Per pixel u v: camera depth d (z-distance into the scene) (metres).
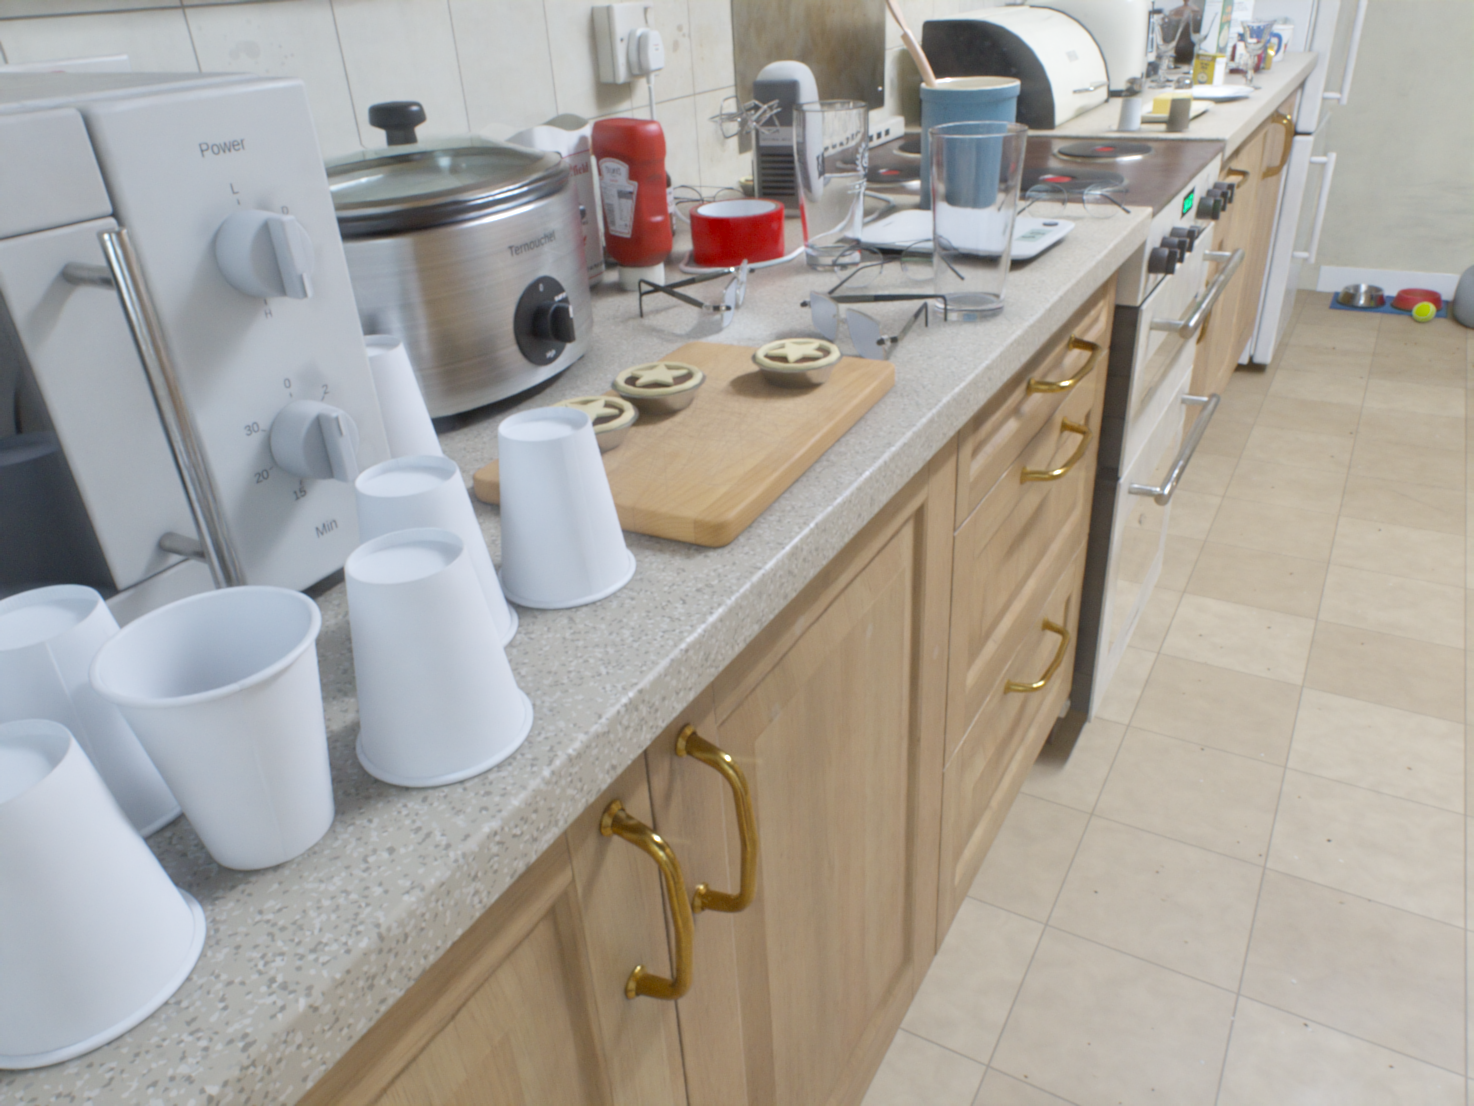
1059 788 1.767
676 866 0.571
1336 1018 1.372
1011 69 1.951
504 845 0.448
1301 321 3.781
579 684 0.522
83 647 0.418
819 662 0.800
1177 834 1.664
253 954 0.387
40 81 0.554
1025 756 1.532
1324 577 2.295
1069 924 1.523
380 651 0.443
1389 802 1.701
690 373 0.800
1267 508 2.580
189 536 0.521
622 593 0.596
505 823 0.446
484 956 0.508
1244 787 1.747
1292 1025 1.366
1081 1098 1.295
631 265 1.136
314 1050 0.377
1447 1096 1.275
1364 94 3.757
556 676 0.529
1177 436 1.984
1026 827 1.693
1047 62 1.958
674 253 1.289
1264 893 1.554
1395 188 3.831
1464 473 2.687
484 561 0.544
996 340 0.942
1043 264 1.155
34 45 0.787
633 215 1.103
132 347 0.479
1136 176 1.577
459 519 0.524
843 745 0.877
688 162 1.526
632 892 0.619
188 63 0.886
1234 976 1.434
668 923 0.667
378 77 1.047
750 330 1.006
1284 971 1.437
